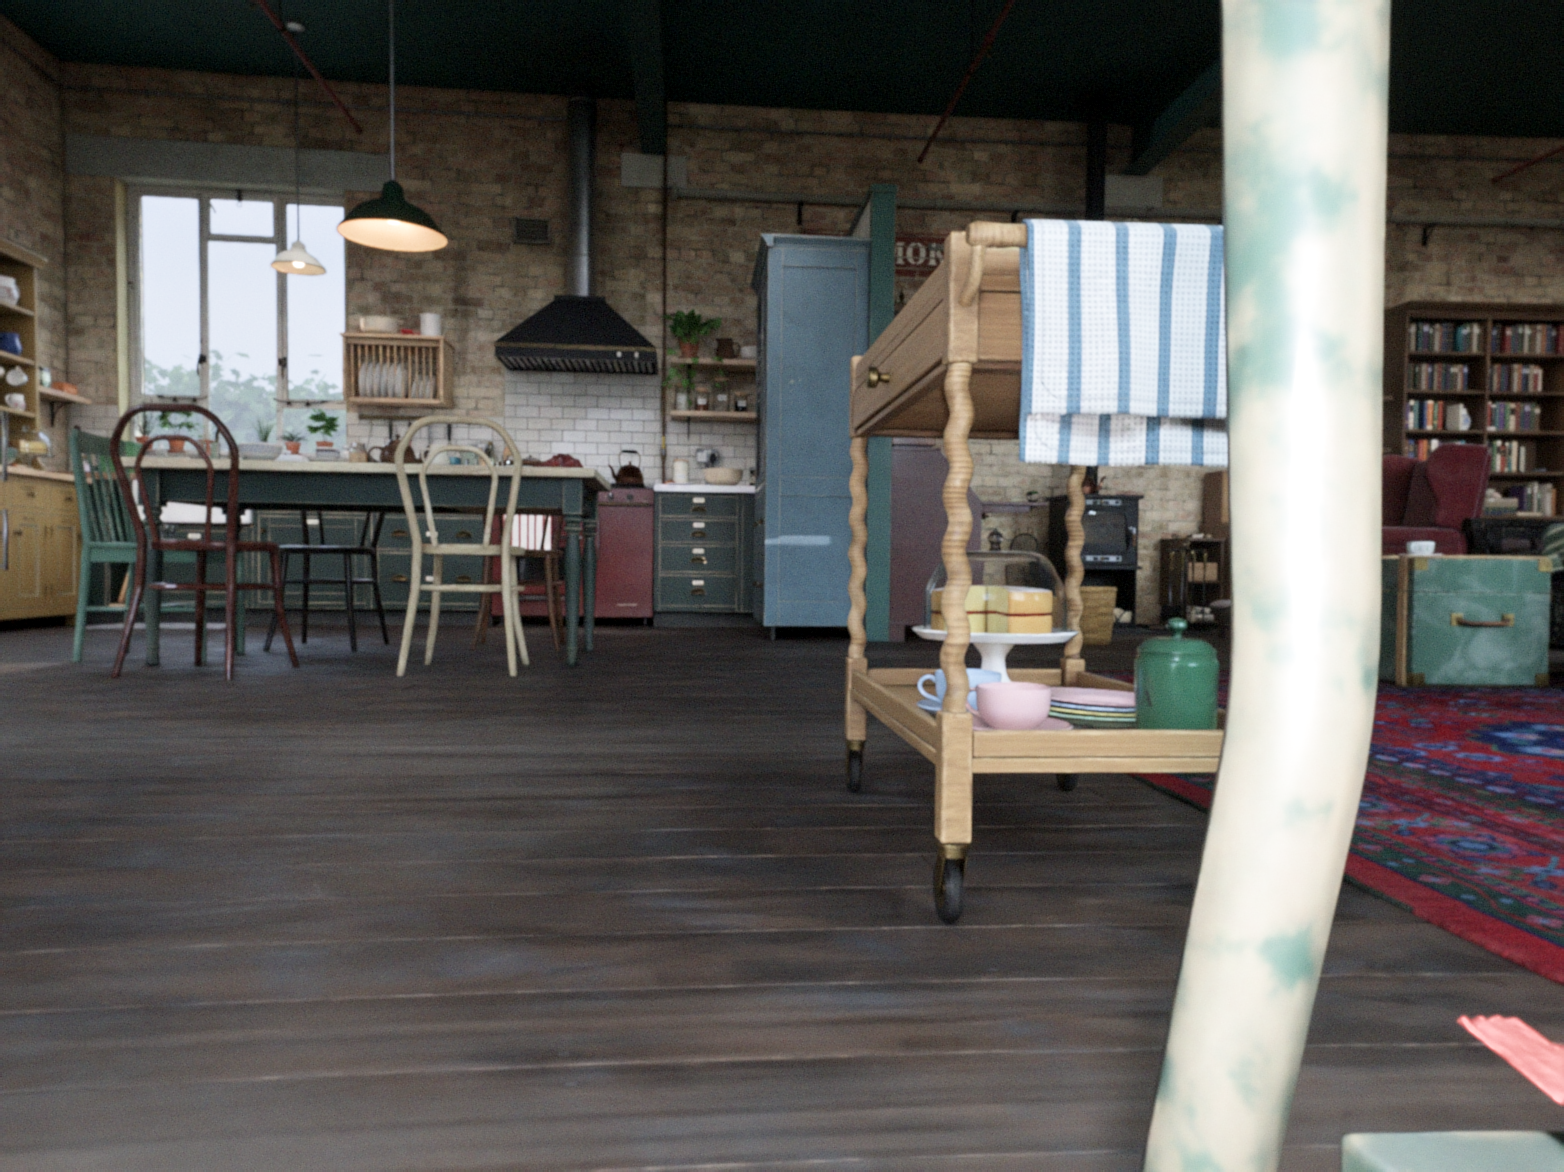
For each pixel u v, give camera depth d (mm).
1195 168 7648
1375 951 1144
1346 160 226
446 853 1471
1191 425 1137
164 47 6717
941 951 1117
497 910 1231
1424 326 7573
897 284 7472
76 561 6285
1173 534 7548
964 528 1163
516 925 1181
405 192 7152
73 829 1595
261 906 1243
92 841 1528
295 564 6591
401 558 6639
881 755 2262
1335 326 227
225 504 4594
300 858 1443
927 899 1288
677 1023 935
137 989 1008
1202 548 7576
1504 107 7366
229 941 1130
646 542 6751
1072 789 1905
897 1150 740
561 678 3700
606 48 6575
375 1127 765
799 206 7370
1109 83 6975
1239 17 238
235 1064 859
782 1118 779
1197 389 1110
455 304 7200
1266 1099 240
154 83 6997
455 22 6304
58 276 6900
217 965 1065
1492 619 3693
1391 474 6407
